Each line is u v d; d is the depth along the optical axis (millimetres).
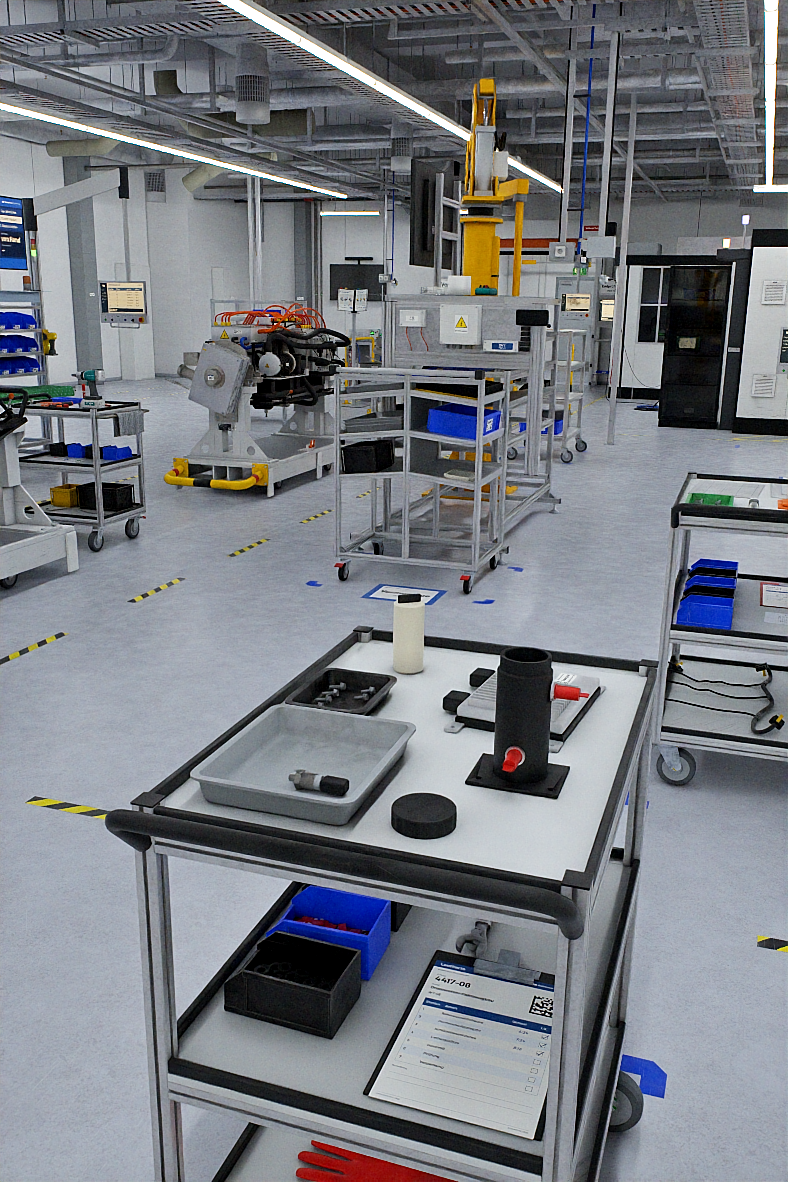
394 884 1150
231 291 20929
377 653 1844
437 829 1208
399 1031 1415
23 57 8314
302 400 8990
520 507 6804
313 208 21297
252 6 6343
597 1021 1420
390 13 6858
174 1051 1350
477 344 5798
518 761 1309
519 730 1320
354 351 15229
